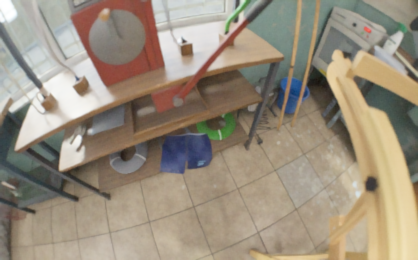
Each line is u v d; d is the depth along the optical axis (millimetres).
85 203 998
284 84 1399
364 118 222
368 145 228
